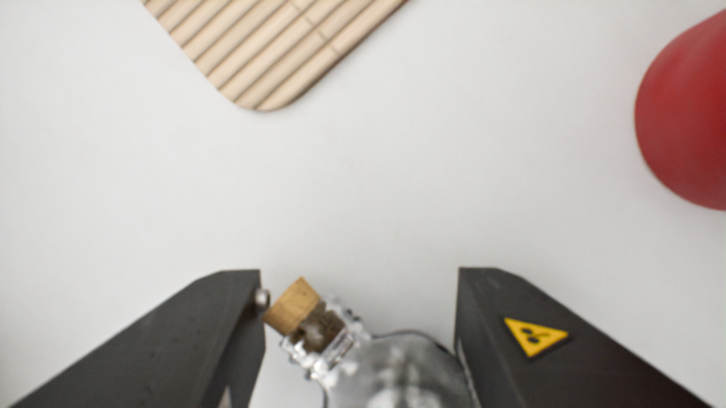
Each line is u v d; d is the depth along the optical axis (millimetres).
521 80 133
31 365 144
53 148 142
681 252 132
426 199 135
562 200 133
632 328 133
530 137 133
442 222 135
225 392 87
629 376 81
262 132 138
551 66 132
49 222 142
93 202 141
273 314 111
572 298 134
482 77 133
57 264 143
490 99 133
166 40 139
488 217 134
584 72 132
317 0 132
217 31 134
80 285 142
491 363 91
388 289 137
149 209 140
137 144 140
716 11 129
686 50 111
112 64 140
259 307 113
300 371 139
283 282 139
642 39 130
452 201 135
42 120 141
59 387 78
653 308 132
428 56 134
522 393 76
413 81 135
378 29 135
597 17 131
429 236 136
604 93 132
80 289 142
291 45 132
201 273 140
